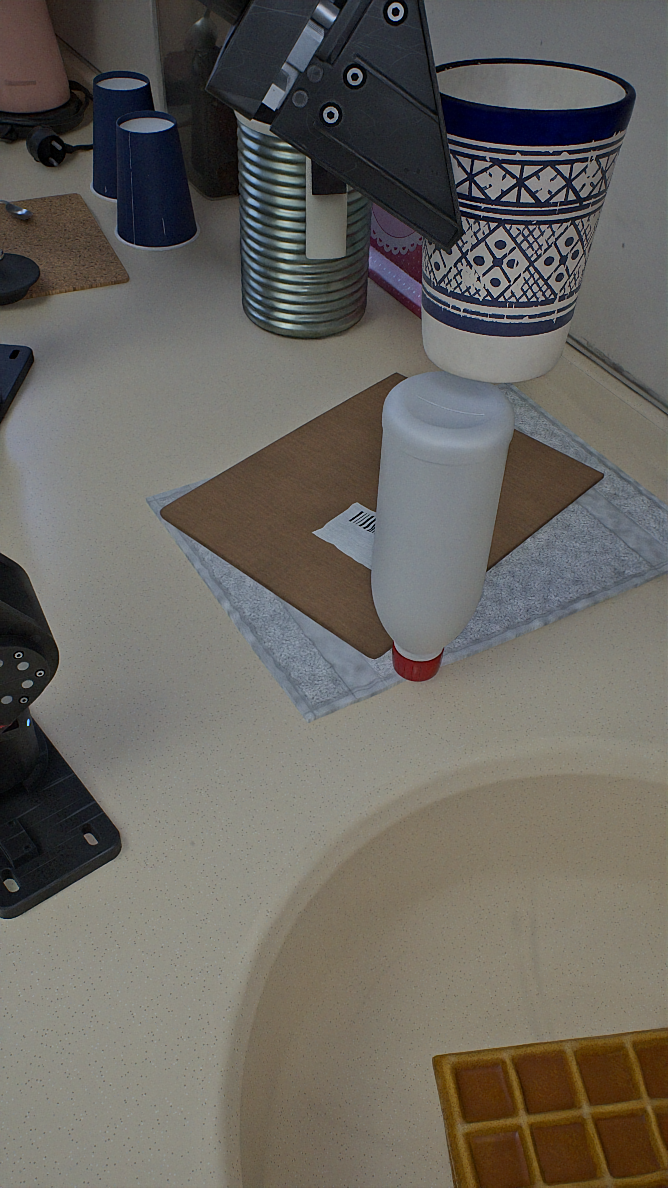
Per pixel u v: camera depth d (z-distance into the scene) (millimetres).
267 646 722
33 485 843
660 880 722
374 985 696
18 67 1277
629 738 680
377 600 650
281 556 781
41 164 1273
